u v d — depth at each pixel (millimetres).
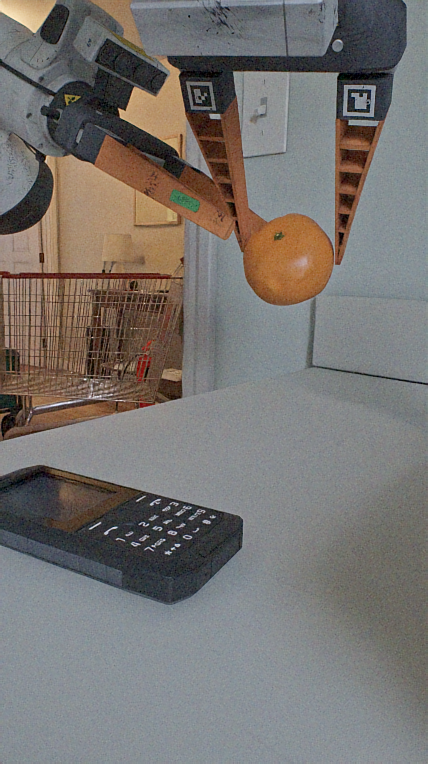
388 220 631
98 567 215
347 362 670
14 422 3026
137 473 334
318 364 696
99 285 4807
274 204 725
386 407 508
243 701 162
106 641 186
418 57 586
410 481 333
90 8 465
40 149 514
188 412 473
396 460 369
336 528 271
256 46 249
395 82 605
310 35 237
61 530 229
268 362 767
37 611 201
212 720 155
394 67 298
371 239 648
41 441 388
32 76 471
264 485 321
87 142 418
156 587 203
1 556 237
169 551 215
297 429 432
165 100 4026
